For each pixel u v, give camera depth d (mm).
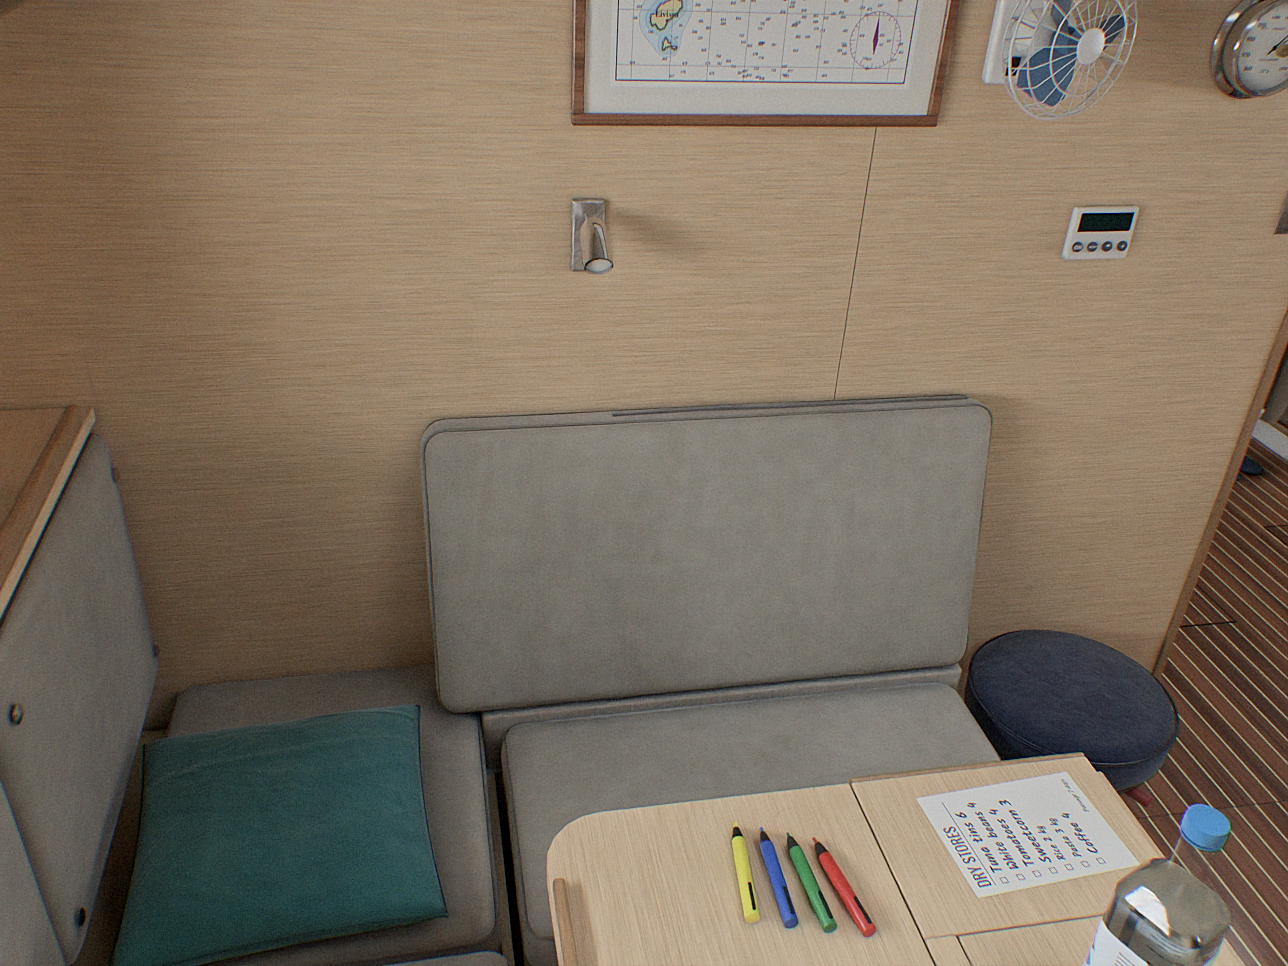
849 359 1801
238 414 1642
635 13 1455
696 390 1774
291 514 1745
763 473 1749
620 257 1633
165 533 1719
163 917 1357
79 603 1414
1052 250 1771
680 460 1714
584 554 1729
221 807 1473
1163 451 2033
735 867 1252
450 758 1732
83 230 1468
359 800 1508
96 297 1516
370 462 1725
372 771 1558
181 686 1872
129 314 1536
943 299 1778
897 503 1816
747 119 1549
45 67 1364
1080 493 2046
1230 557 3223
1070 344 1871
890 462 1789
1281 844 2302
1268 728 2603
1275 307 1916
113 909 1595
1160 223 1785
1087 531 2098
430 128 1487
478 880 1541
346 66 1428
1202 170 1751
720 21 1482
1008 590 2137
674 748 1774
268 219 1507
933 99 1588
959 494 1836
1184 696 2684
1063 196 1726
